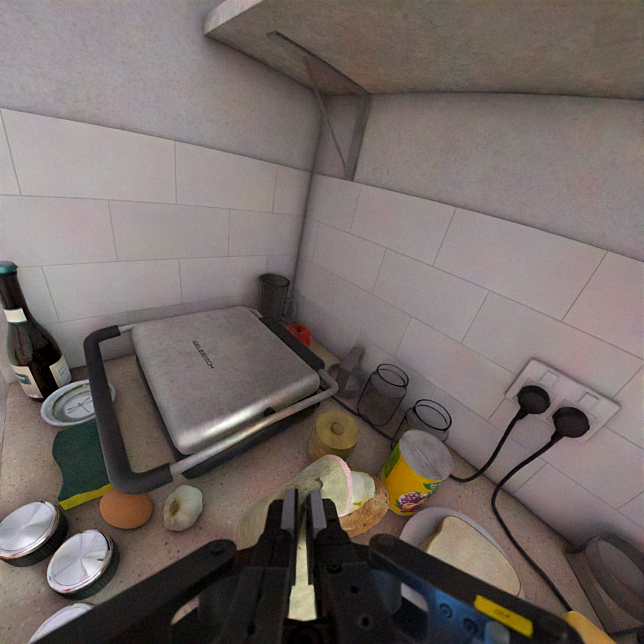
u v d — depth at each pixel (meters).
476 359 0.409
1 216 0.291
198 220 0.469
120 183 0.364
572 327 0.311
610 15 0.153
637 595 0.292
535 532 0.356
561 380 0.323
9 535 0.210
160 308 0.500
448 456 0.336
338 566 0.065
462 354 0.424
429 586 0.064
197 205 0.455
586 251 0.286
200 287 0.537
